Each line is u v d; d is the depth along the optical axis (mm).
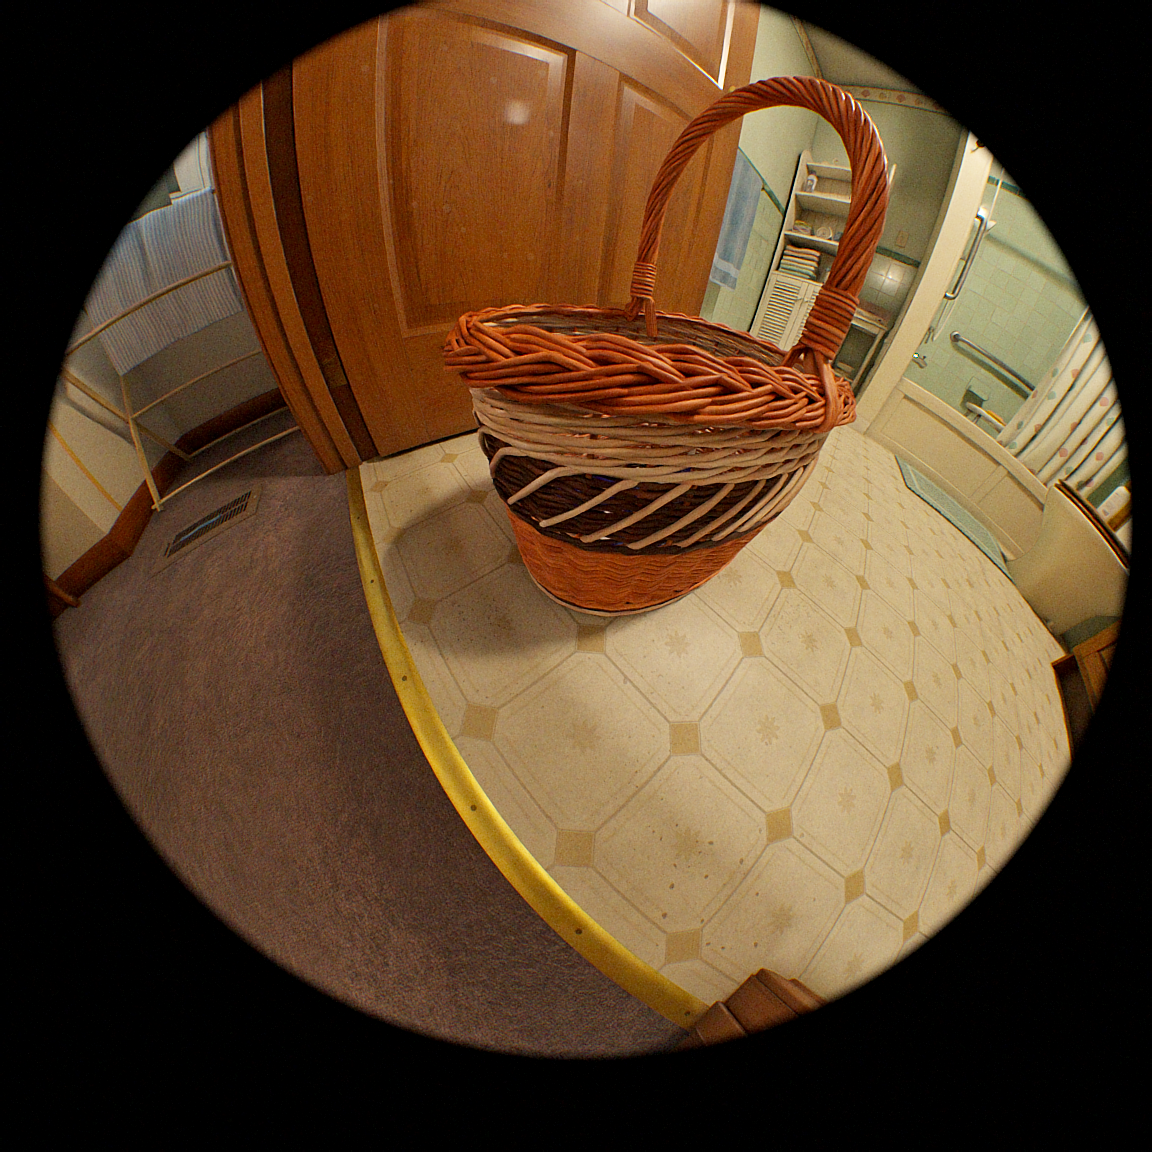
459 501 426
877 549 435
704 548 195
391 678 229
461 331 125
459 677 245
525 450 148
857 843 108
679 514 164
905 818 105
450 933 72
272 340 241
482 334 110
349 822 121
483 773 184
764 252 1133
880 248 773
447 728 207
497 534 385
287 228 155
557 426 132
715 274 941
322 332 294
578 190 317
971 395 743
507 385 116
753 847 135
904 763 155
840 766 176
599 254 437
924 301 528
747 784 181
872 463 789
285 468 455
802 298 1218
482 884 112
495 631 286
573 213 349
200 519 306
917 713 196
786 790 170
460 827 146
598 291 505
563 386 100
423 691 226
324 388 344
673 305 634
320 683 205
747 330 1627
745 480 152
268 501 378
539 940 79
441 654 258
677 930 85
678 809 170
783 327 1426
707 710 238
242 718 144
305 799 119
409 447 505
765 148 563
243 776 103
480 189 254
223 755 105
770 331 1506
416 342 382
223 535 301
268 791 107
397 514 393
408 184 199
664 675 266
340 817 121
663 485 147
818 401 117
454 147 184
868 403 966
